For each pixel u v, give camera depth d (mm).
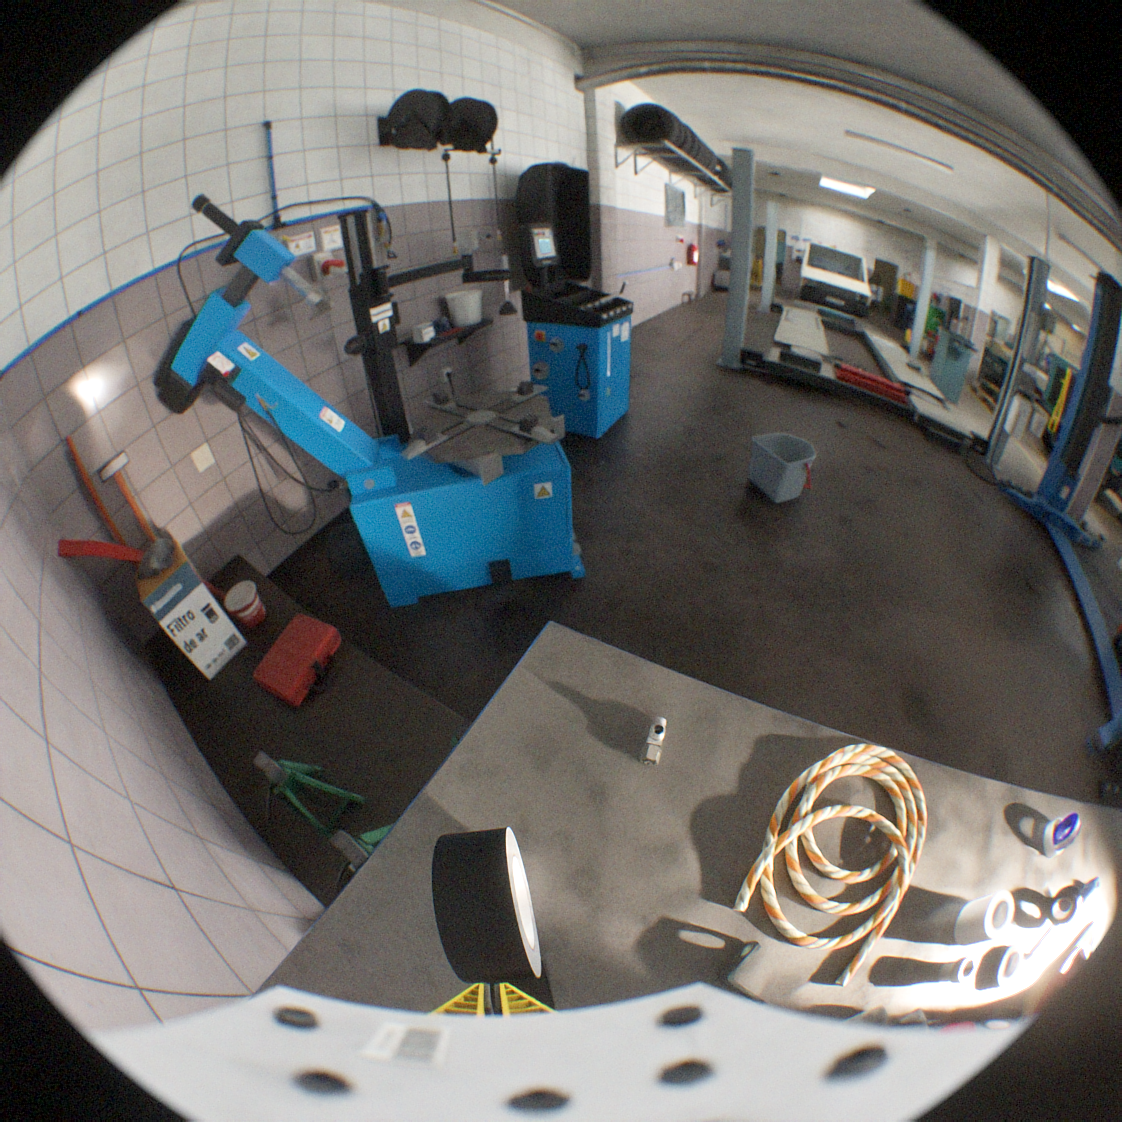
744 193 2545
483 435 1365
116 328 799
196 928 253
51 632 431
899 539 1863
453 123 1420
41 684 297
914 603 1537
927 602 1530
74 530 888
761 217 10004
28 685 252
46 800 159
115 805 315
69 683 408
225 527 1604
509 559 1672
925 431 2952
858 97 1114
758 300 7605
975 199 2125
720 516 2048
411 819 343
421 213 1830
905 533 1897
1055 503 1786
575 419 2623
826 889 253
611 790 363
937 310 5325
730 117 3280
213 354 964
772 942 228
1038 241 1711
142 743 595
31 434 597
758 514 2050
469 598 1737
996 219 2234
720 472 2340
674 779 365
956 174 1810
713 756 377
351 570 1511
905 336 6908
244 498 1658
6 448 432
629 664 466
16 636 272
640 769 376
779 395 3262
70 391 714
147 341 954
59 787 202
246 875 538
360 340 1298
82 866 147
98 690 534
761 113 2818
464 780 375
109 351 814
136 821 341
